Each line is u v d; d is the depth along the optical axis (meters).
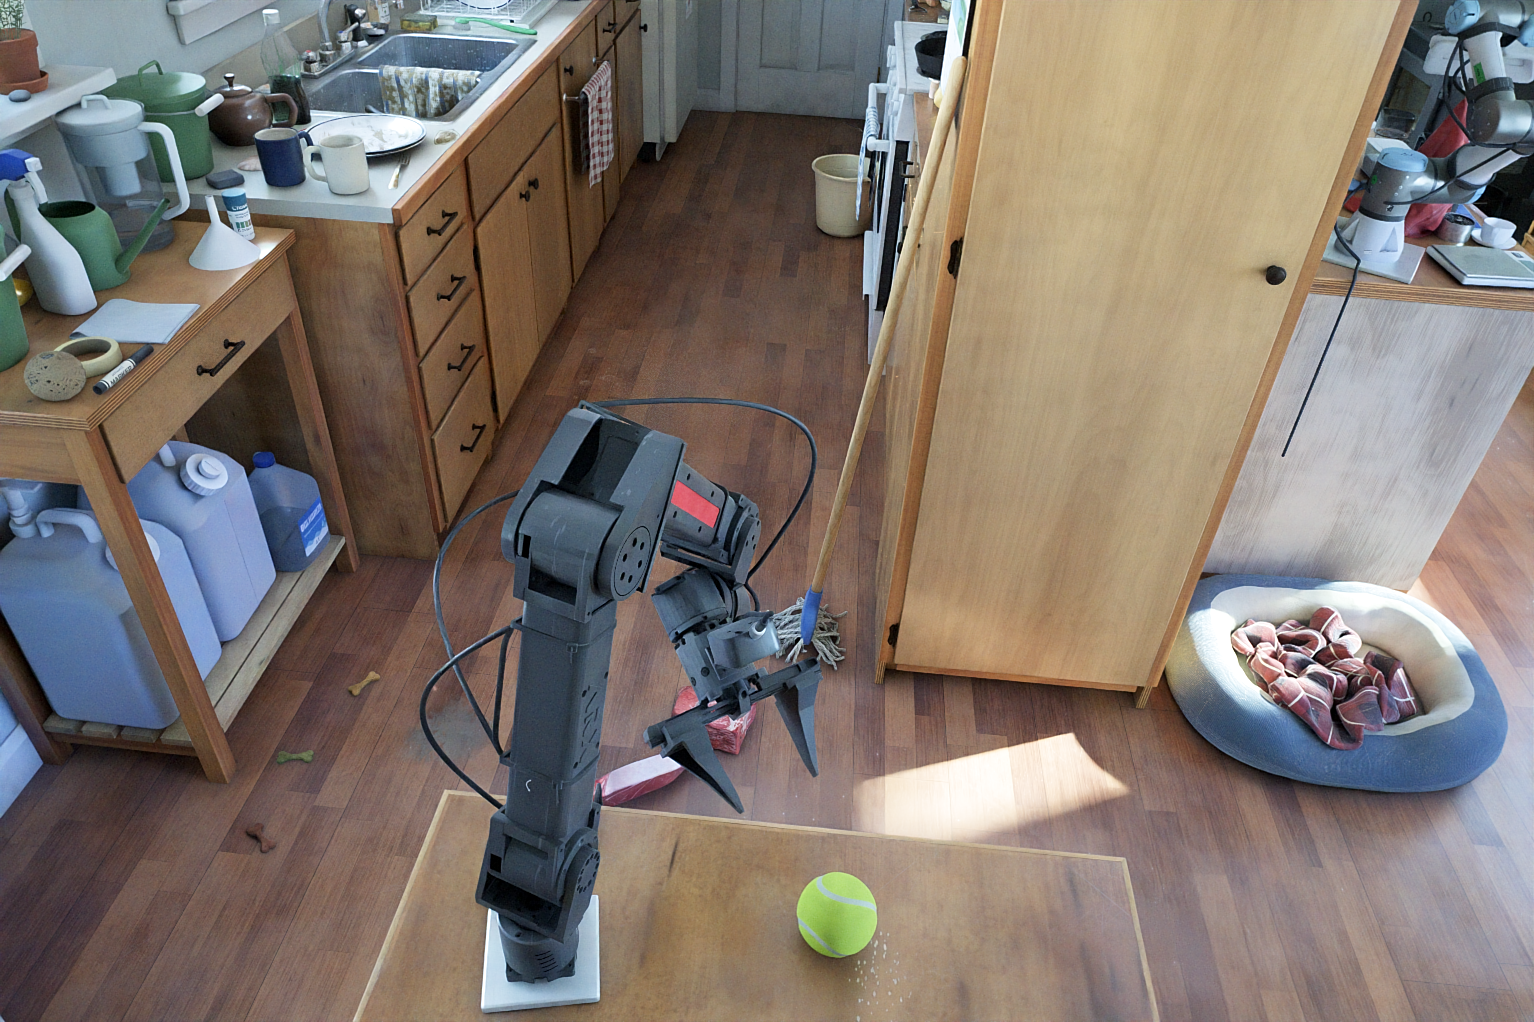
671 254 4.118
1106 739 2.269
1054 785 2.166
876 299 3.241
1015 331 1.789
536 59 2.943
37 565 1.820
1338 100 1.523
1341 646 2.316
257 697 2.256
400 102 2.830
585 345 3.521
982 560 2.092
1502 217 4.671
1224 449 1.891
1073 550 2.057
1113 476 1.946
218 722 2.021
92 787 2.055
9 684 1.951
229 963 1.788
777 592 2.595
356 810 2.043
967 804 2.119
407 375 2.309
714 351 3.527
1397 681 2.275
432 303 2.352
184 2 2.293
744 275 3.997
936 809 2.106
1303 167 1.585
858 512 2.865
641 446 0.718
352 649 2.380
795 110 5.530
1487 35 1.915
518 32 3.139
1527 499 3.056
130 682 1.924
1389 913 1.961
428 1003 0.834
